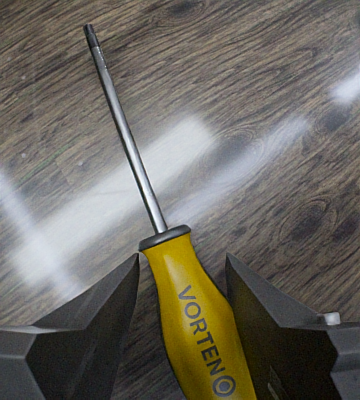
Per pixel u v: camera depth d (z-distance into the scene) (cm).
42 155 13.7
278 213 14.6
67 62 14.5
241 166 14.7
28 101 14.0
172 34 15.5
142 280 13.4
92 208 13.6
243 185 14.6
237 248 14.1
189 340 10.0
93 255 13.3
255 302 8.5
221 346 10.0
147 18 15.5
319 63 16.3
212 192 14.4
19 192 13.3
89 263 13.2
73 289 13.0
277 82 15.7
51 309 12.7
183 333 10.1
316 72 16.2
